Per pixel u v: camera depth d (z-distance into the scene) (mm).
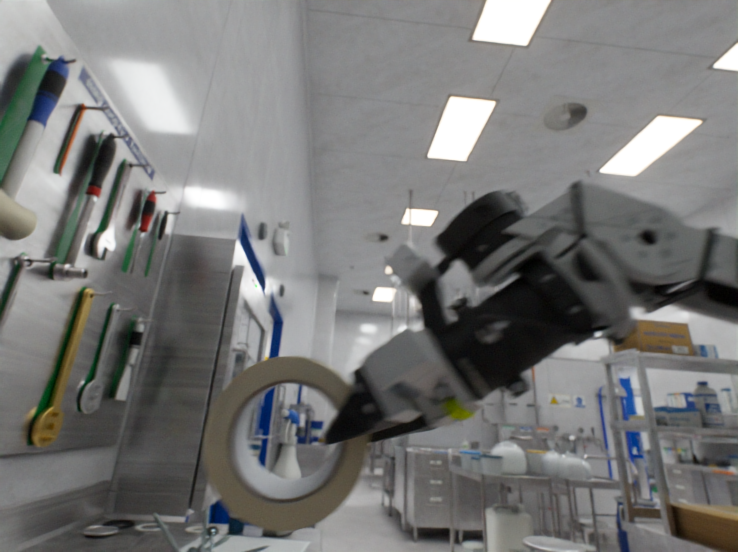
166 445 1093
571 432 5465
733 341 5906
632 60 4142
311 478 321
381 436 337
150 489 1055
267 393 4075
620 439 2037
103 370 928
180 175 1325
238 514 279
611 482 2890
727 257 268
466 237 299
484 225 292
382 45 4152
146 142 1085
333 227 8060
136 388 1137
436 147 5583
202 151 1507
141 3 1001
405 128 5279
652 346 2022
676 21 3734
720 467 5592
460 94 4693
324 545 4165
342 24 3961
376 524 5204
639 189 6235
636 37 3904
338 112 5081
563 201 287
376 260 9524
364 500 6832
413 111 4989
